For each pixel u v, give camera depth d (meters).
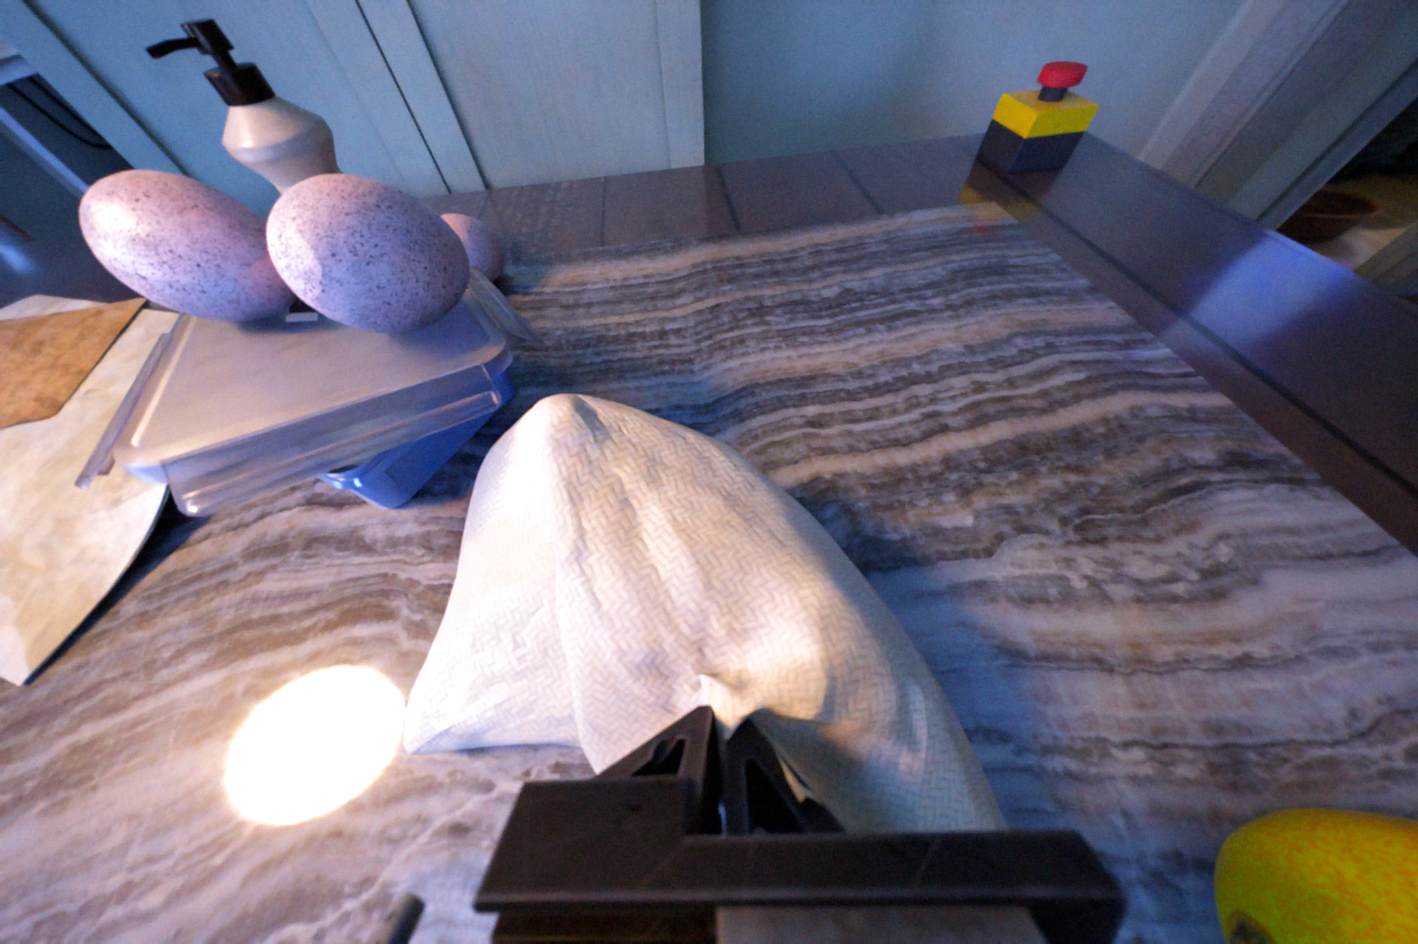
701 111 0.619
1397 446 0.236
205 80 0.541
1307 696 0.170
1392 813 0.149
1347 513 0.213
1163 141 1.012
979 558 0.211
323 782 0.173
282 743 0.183
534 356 0.325
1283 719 0.166
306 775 0.175
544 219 0.465
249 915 0.152
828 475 0.245
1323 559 0.200
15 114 1.796
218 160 0.608
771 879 0.055
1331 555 0.201
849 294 0.346
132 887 0.158
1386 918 0.098
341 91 0.564
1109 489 0.229
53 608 0.224
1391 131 1.747
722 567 0.122
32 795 0.177
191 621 0.217
